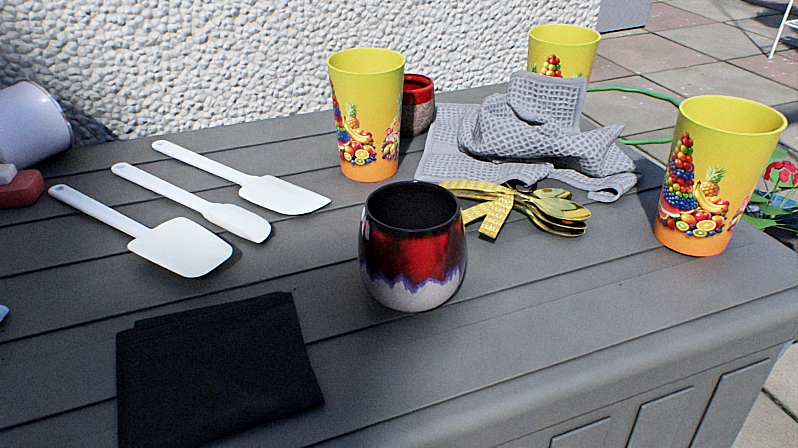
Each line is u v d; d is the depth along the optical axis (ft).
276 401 1.299
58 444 1.258
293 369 1.388
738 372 1.818
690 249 1.777
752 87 7.851
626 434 1.787
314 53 2.650
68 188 2.043
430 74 2.926
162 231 1.787
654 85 7.927
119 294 1.633
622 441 1.803
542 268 1.734
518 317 1.563
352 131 2.020
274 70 2.623
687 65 8.553
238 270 1.720
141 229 1.833
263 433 1.267
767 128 1.673
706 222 1.708
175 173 2.184
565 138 2.040
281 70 2.635
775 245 1.850
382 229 1.392
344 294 1.635
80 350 1.463
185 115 2.583
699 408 1.882
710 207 1.677
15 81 2.277
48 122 2.126
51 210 1.976
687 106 1.724
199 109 2.592
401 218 1.641
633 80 8.076
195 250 1.728
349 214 1.983
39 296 1.625
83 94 2.388
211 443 1.247
